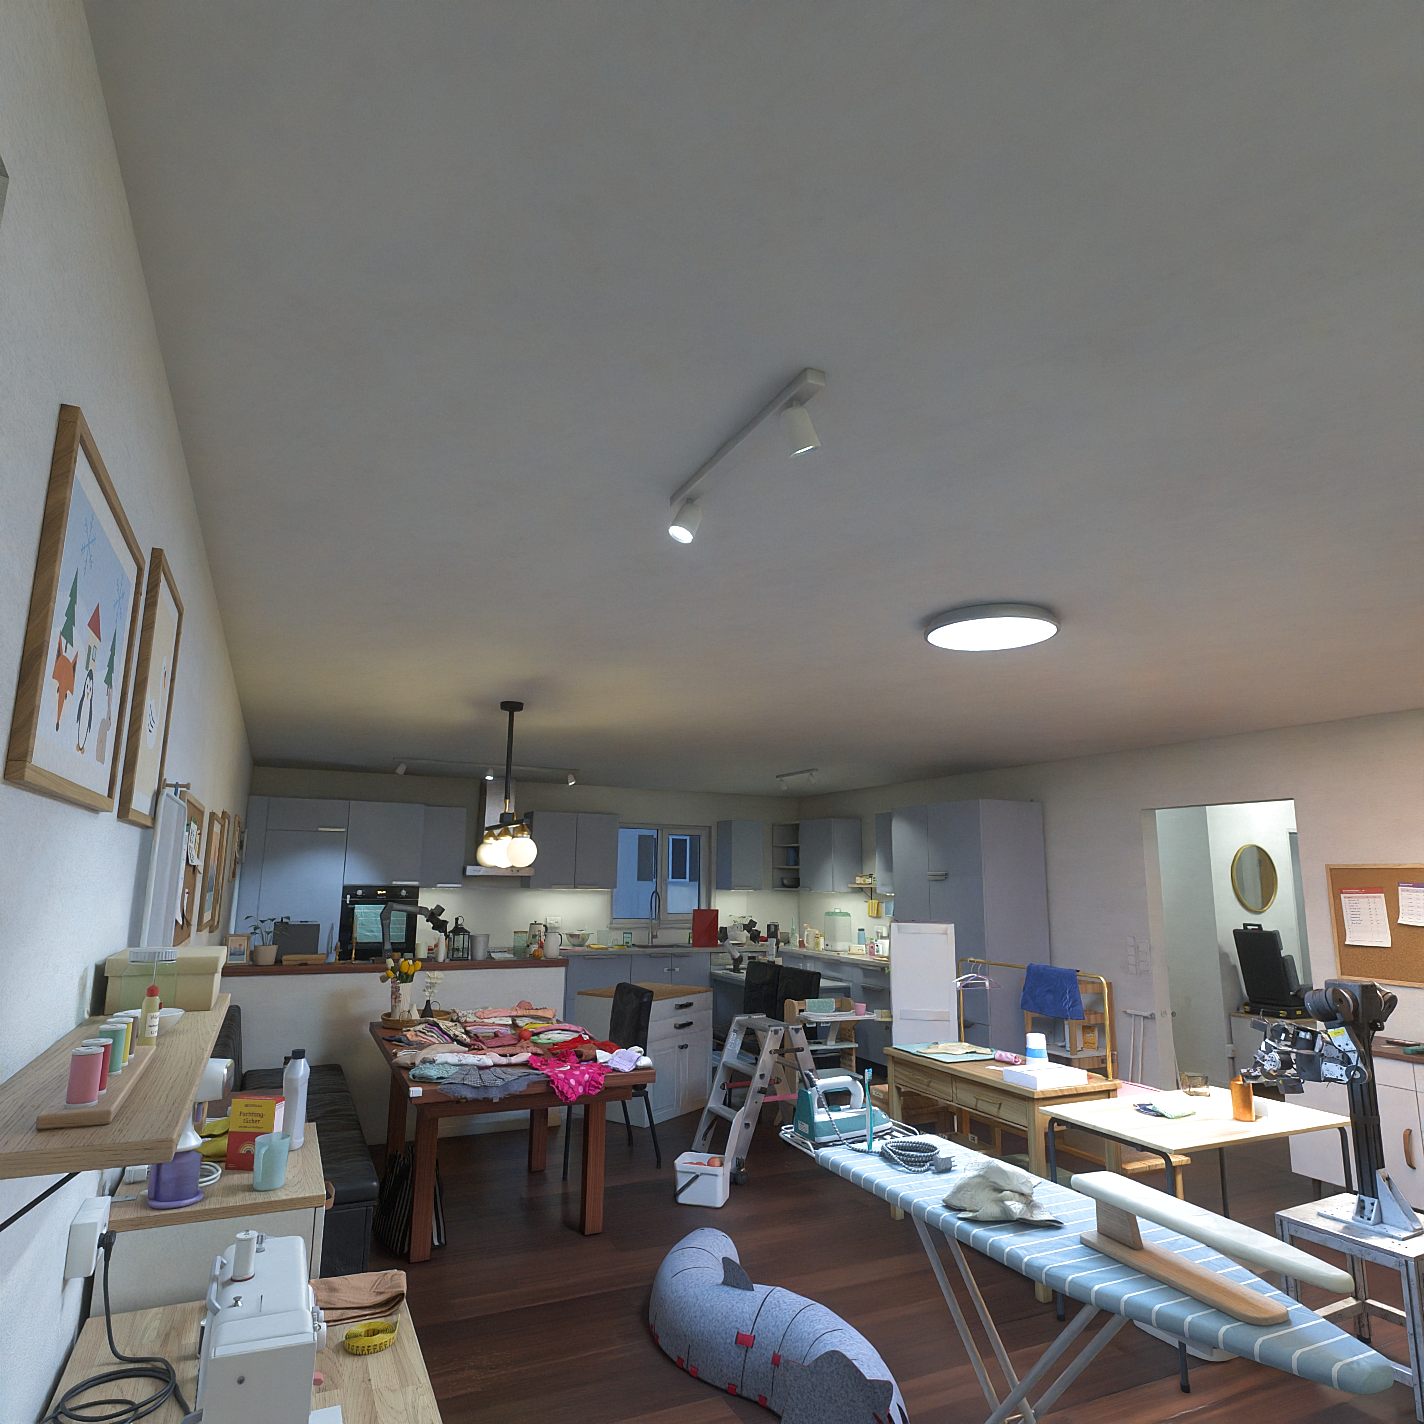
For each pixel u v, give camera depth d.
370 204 1.213
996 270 1.326
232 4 0.936
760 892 9.519
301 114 1.070
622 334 1.496
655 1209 4.284
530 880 8.164
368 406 1.737
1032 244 1.271
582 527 2.325
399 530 2.362
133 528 1.472
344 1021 5.288
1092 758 6.329
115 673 1.383
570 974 7.916
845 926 8.287
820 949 8.320
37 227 0.863
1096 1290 1.489
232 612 3.130
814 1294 3.429
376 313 1.449
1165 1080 5.650
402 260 1.323
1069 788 6.491
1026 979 4.157
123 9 0.943
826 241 1.271
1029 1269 1.588
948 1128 4.717
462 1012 5.032
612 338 1.507
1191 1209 1.543
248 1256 1.228
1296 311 1.412
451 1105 3.563
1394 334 1.467
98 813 1.413
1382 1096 4.107
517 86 1.028
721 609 3.017
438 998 5.528
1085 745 5.881
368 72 1.013
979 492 2.083
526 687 4.310
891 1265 3.697
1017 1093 3.595
